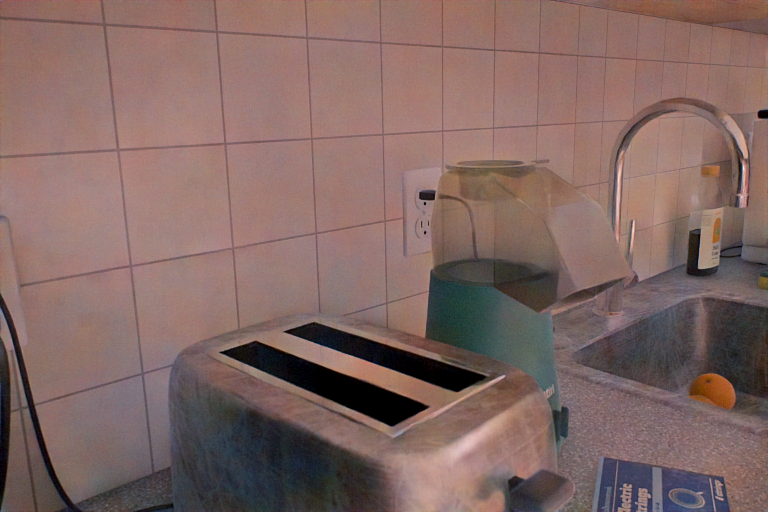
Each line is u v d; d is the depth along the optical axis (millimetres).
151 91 601
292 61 698
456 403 370
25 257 550
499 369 416
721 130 926
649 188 1294
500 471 343
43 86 540
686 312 1208
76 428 600
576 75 1064
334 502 330
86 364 597
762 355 1154
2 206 533
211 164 652
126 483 640
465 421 349
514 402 370
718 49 1417
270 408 370
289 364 455
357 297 810
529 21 961
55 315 573
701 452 673
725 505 576
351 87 757
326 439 336
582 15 1051
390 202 825
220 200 664
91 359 600
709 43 1382
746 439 697
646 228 1310
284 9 682
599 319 1089
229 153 664
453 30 856
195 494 432
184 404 429
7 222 533
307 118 722
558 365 897
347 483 324
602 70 1115
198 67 628
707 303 1211
